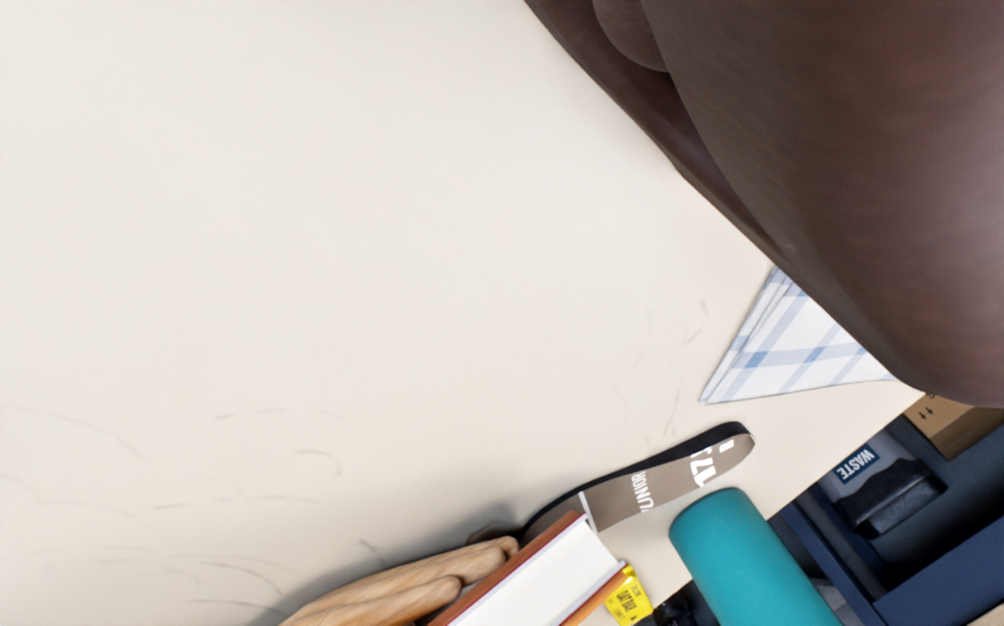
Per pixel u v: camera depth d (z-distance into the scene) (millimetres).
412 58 200
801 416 474
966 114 69
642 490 445
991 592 1336
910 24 59
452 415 324
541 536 346
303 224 224
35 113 173
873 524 1766
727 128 104
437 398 311
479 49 206
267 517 324
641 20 133
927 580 1416
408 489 353
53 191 187
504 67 213
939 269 96
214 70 182
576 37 180
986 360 111
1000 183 83
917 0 56
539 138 236
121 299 217
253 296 236
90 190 191
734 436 441
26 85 168
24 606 302
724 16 79
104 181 191
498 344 301
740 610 452
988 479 1802
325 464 313
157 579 325
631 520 486
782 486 554
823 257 109
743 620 449
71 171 186
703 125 115
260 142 200
